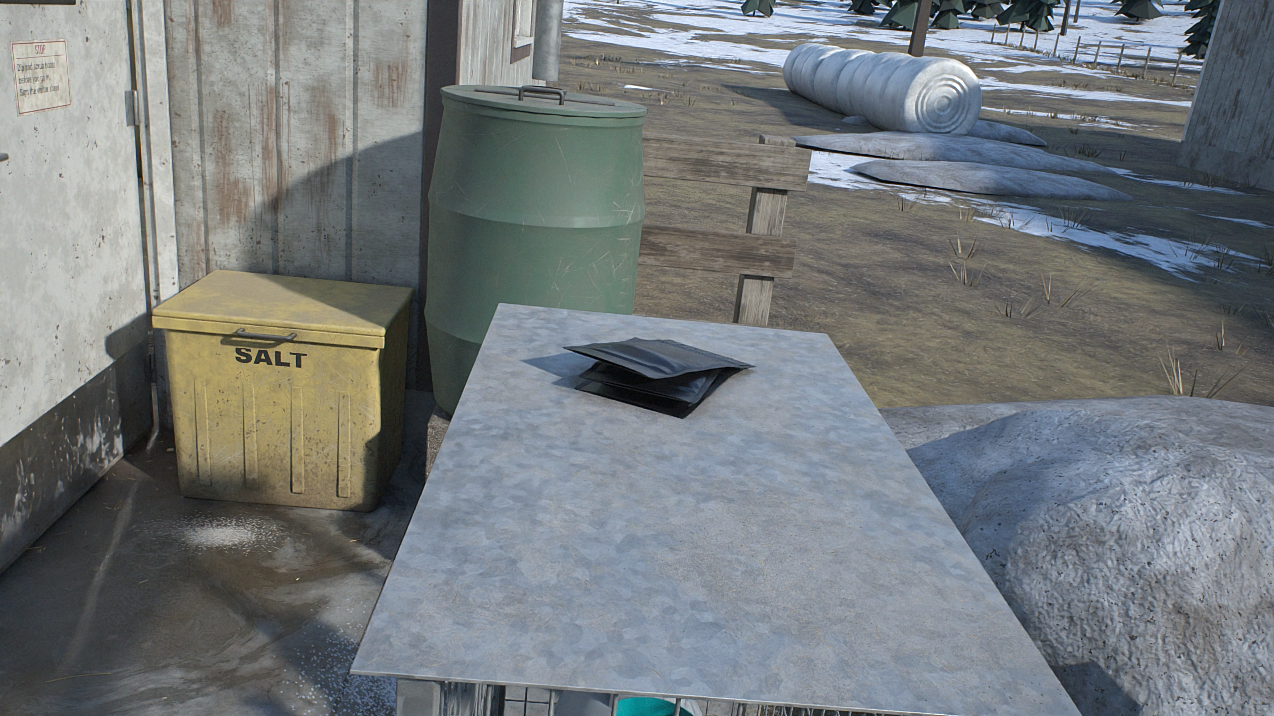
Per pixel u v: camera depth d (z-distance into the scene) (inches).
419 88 112.55
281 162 115.16
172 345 103.72
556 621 30.93
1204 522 72.91
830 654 30.78
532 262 92.14
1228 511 73.62
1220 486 78.26
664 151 115.24
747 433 47.01
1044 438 93.06
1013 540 76.37
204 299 106.35
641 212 98.98
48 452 99.41
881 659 30.81
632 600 32.49
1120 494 73.60
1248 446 145.29
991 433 98.24
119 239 111.66
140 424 121.38
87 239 104.12
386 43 110.81
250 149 114.58
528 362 53.25
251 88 112.25
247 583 96.04
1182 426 152.20
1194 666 68.47
